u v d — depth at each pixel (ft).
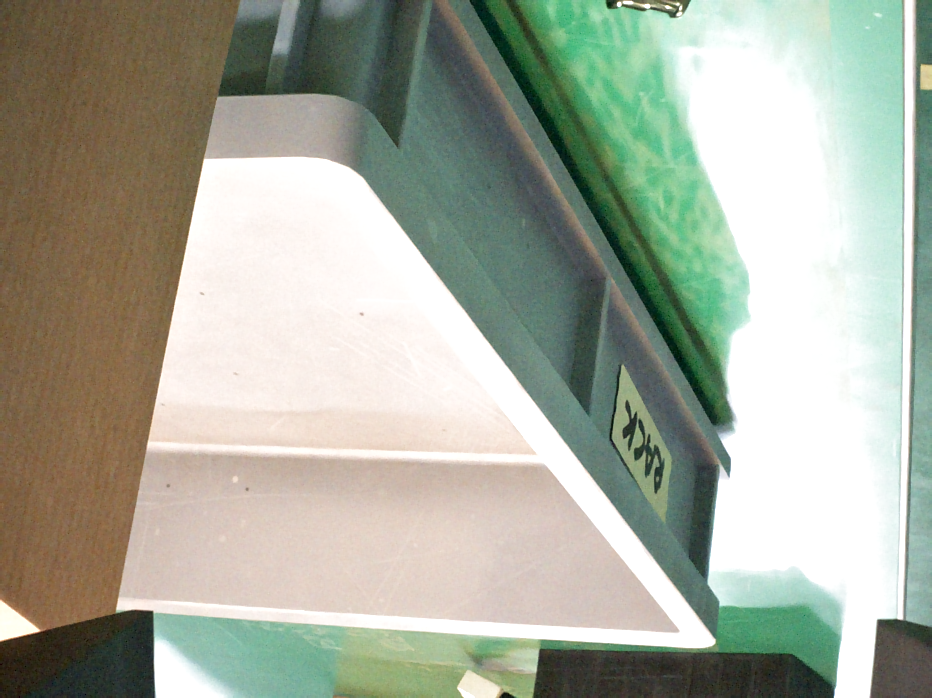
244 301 2.086
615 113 1.662
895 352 2.038
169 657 3.947
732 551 2.751
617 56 1.576
